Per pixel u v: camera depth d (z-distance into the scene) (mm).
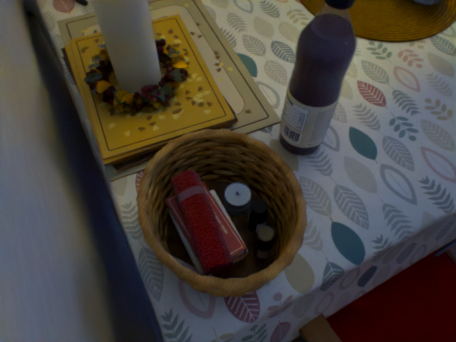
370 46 766
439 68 737
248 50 753
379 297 798
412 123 663
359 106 681
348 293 631
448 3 839
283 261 419
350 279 587
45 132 596
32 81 654
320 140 593
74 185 679
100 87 591
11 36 618
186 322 474
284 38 774
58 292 359
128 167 590
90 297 478
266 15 812
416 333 762
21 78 569
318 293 553
